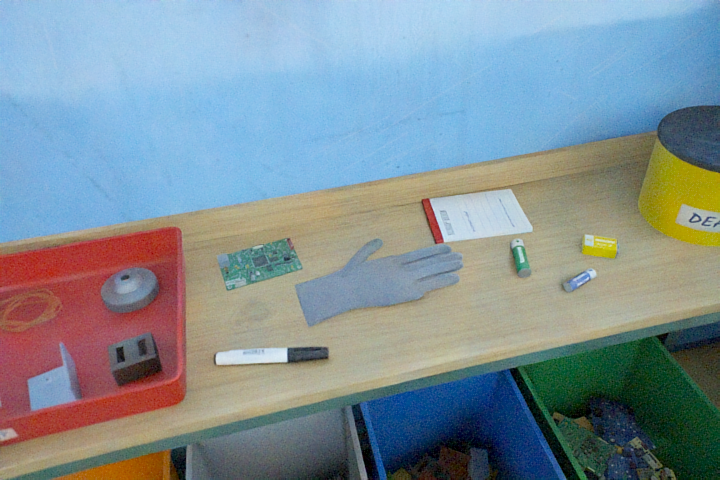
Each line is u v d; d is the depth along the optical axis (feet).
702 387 4.564
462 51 2.650
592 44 2.795
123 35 2.265
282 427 3.835
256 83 2.511
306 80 2.556
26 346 2.443
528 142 3.082
